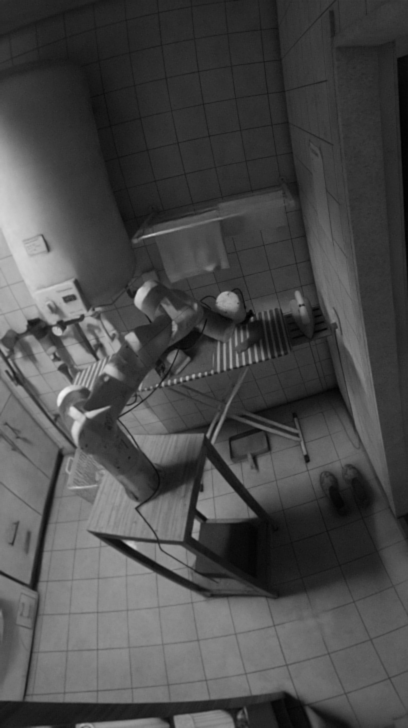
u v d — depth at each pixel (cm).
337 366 197.6
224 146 143.0
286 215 170.5
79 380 118.3
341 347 152.5
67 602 73.9
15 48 76.5
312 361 216.2
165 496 78.2
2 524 74.0
